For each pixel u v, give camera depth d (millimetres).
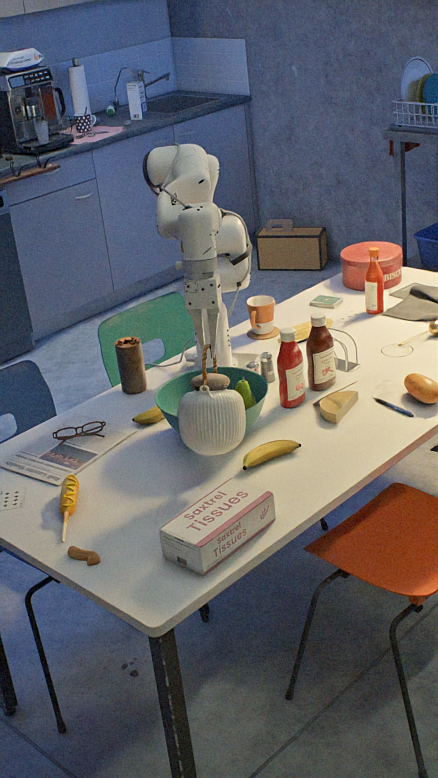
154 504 2214
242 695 2677
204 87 5839
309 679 2707
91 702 2708
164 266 5482
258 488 2100
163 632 1855
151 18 5744
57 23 5299
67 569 2027
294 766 2444
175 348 3251
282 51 5343
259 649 2832
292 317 3096
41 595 3153
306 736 2527
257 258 5606
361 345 2862
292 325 3040
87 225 5028
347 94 5154
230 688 2705
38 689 2773
